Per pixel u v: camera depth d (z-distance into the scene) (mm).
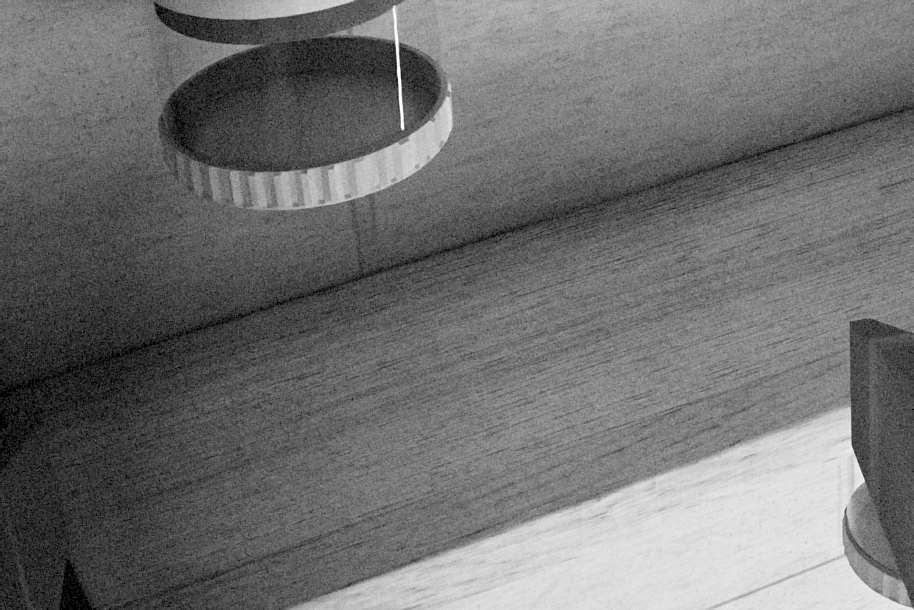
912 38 978
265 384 823
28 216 797
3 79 765
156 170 817
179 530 750
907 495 148
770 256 890
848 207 920
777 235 903
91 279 823
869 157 955
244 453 786
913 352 148
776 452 796
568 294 870
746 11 924
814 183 938
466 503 760
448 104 732
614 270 884
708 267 884
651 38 906
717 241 900
